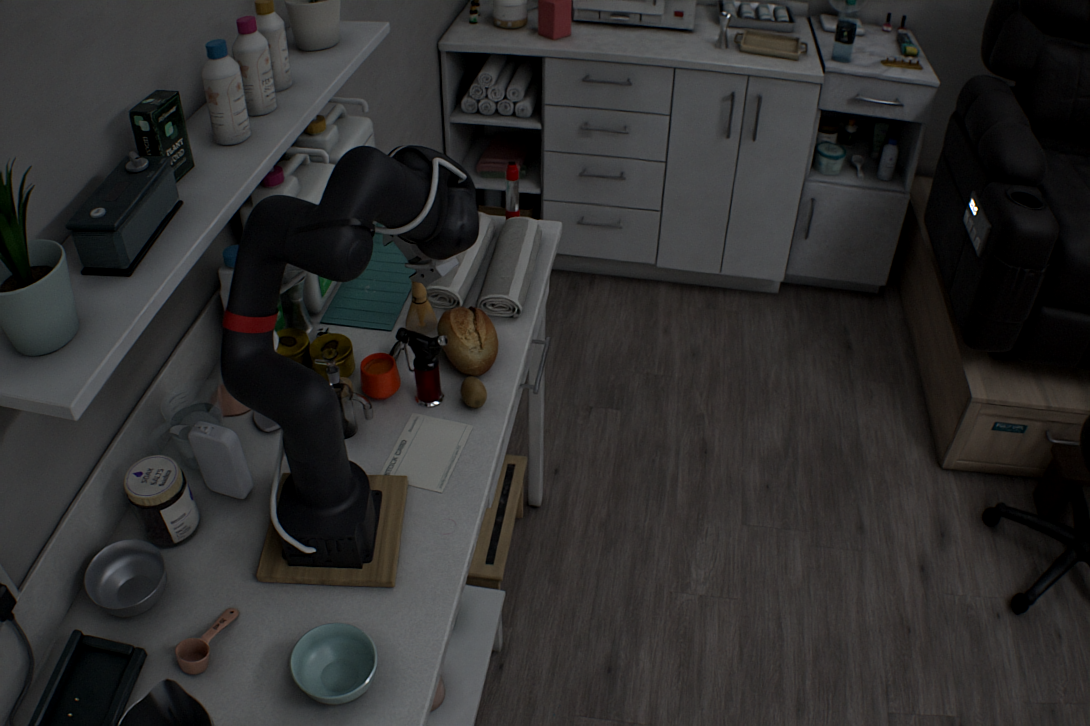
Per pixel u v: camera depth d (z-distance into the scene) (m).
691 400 2.768
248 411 1.438
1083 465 2.238
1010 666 1.991
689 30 2.830
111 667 1.047
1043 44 2.271
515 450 2.603
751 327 3.050
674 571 2.267
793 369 2.880
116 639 1.092
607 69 2.700
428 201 1.097
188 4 1.282
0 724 0.963
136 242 1.009
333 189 1.001
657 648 2.087
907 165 2.868
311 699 1.042
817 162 2.939
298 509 1.164
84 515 1.154
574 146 2.894
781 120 2.700
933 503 2.423
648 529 2.376
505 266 1.688
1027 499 2.420
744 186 2.875
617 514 2.417
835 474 2.520
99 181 1.131
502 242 1.758
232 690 1.045
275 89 1.400
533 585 2.235
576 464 2.561
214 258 1.501
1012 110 2.241
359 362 1.537
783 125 2.710
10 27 0.895
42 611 1.060
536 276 1.735
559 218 3.084
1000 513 2.289
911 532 2.344
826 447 2.605
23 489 1.029
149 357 1.322
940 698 1.939
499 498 2.172
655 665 2.050
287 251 1.024
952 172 2.493
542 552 2.317
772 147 2.766
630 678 2.024
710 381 2.836
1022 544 2.291
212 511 1.273
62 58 1.004
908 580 2.219
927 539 2.323
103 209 0.976
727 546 2.327
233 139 1.253
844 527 2.367
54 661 1.057
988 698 1.927
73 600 1.133
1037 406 2.304
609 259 3.180
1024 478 2.485
